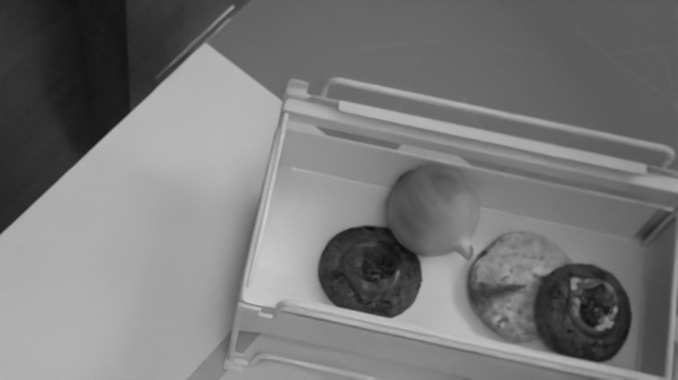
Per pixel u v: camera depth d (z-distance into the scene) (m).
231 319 0.943
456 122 1.022
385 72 1.038
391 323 0.784
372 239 0.916
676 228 0.887
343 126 0.882
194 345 0.934
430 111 1.025
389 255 0.909
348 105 0.873
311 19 1.056
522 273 0.919
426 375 0.933
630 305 0.909
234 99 1.021
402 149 1.010
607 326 0.888
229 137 1.006
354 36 1.051
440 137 0.876
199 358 0.930
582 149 1.018
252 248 0.864
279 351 0.935
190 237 0.969
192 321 0.941
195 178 0.990
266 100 1.022
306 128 1.013
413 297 0.907
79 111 1.715
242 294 0.850
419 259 0.934
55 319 0.936
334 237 0.925
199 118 1.012
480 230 0.946
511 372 0.866
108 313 0.940
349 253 0.908
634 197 1.002
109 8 1.431
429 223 0.868
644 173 0.863
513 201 0.931
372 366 0.934
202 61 1.034
